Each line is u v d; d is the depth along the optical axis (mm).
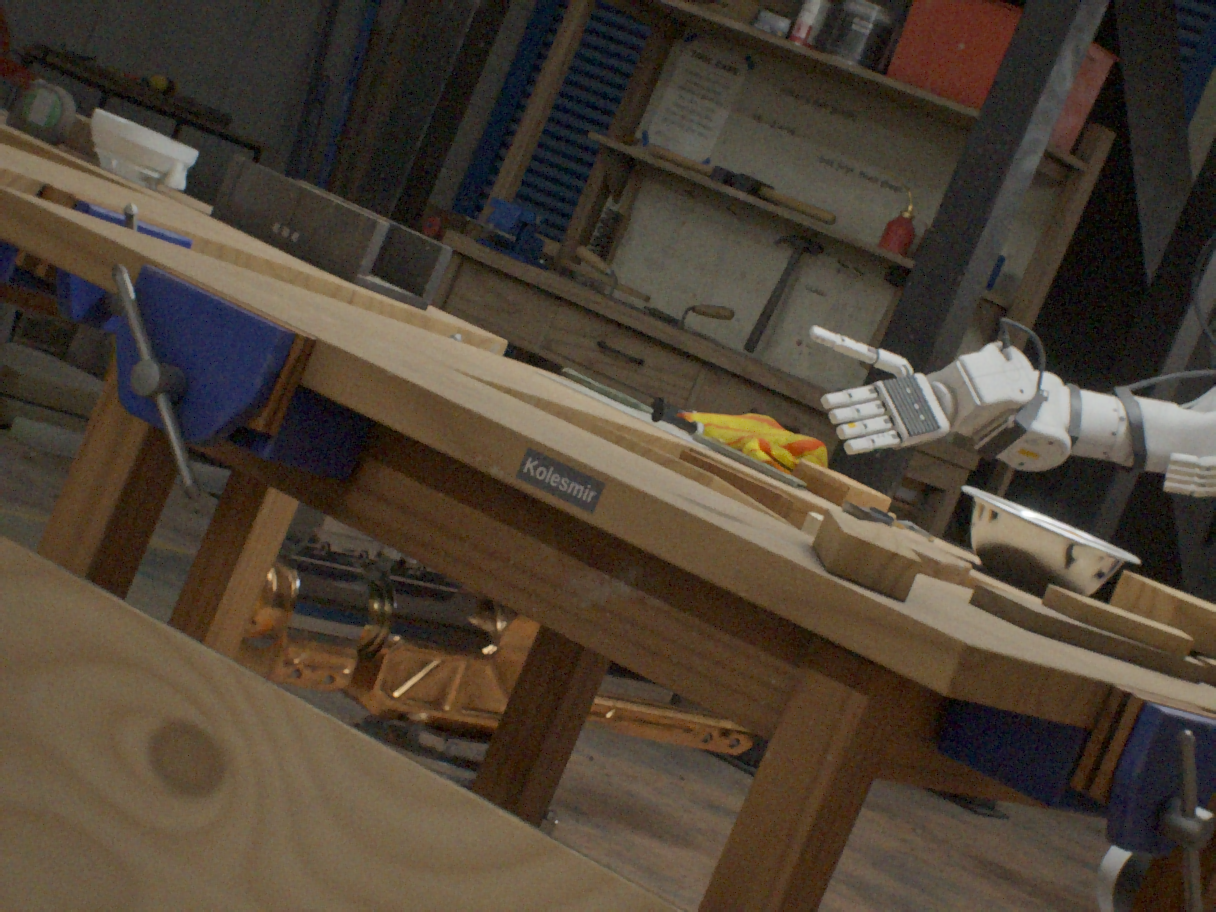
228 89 17346
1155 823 2860
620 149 8841
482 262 8645
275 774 2611
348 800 2571
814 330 3922
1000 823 8712
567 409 3504
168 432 2915
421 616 5625
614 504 2763
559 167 18381
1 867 2735
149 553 7244
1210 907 3514
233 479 4309
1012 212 7734
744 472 3681
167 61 16923
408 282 4234
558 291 8456
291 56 17631
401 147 8536
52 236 3124
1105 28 9632
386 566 5630
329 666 5527
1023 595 3515
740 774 7641
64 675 2734
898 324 7723
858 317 8621
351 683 5640
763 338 8755
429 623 5635
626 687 5927
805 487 3736
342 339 3042
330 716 2600
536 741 3939
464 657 5682
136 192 4156
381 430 3071
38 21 16140
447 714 5697
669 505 2736
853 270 8651
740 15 8654
